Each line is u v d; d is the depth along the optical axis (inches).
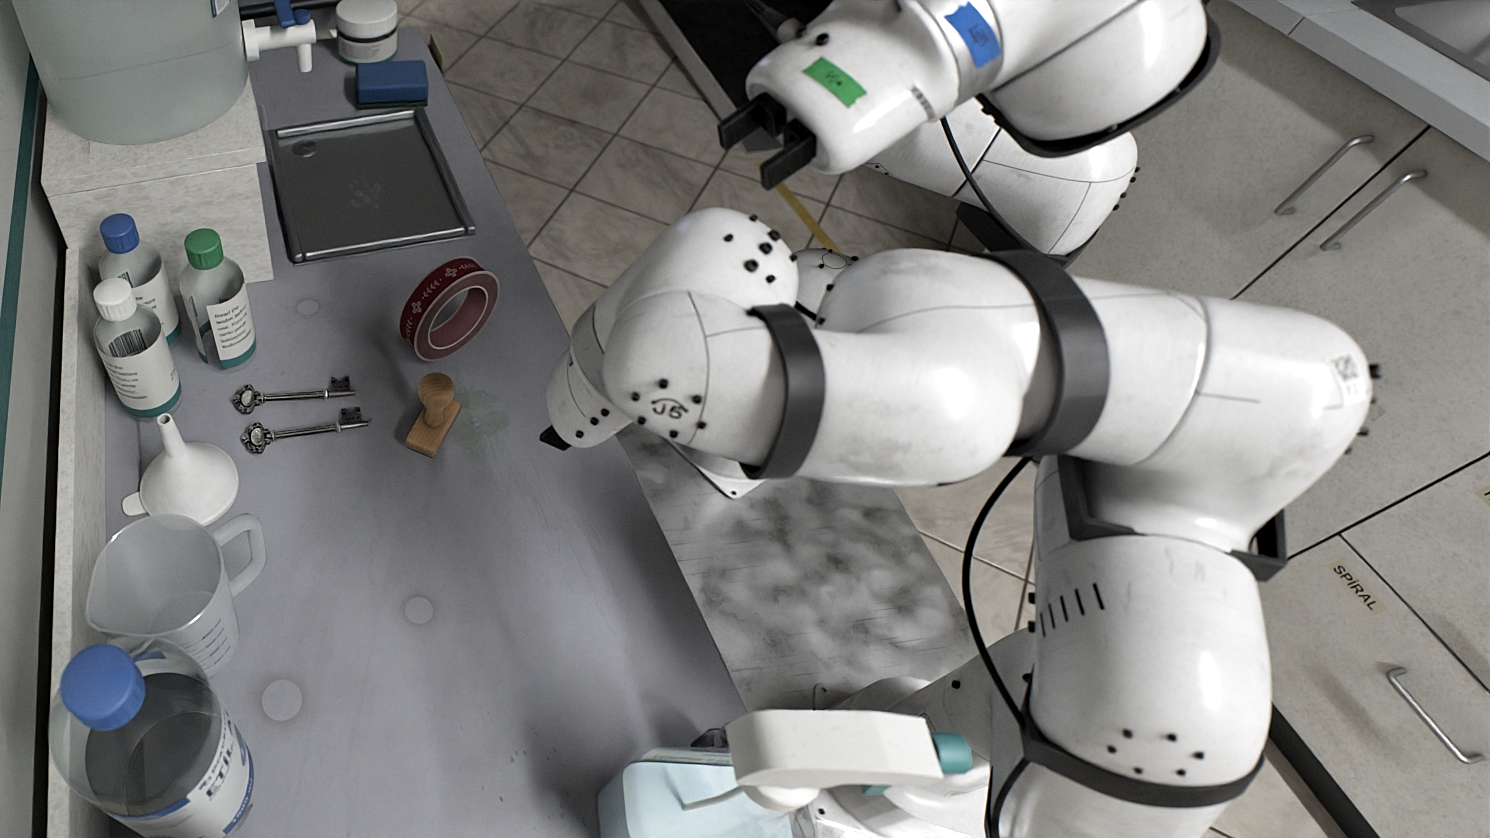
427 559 26.08
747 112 15.07
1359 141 40.19
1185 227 50.27
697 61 98.07
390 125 40.27
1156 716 12.40
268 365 31.43
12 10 32.22
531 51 107.60
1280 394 11.52
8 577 21.42
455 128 40.07
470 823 21.35
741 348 13.45
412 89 40.48
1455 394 38.66
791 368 12.89
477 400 29.82
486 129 97.55
